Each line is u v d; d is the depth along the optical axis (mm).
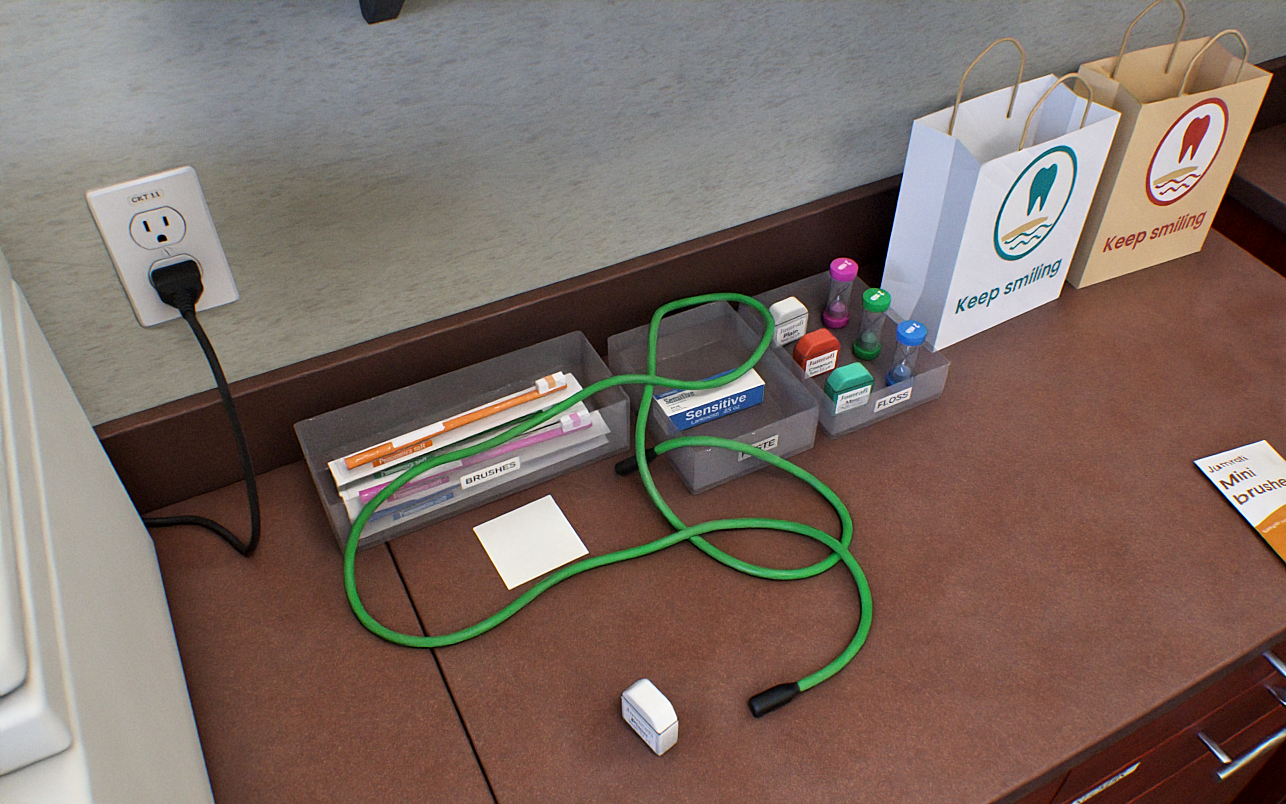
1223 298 1026
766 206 972
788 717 713
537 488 859
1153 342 980
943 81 975
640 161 871
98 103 647
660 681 733
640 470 830
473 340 885
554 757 694
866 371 889
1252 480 843
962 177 862
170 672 675
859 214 1010
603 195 875
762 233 965
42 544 471
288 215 756
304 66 693
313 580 797
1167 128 928
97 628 519
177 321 769
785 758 692
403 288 842
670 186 903
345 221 780
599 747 698
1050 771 689
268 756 696
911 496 850
